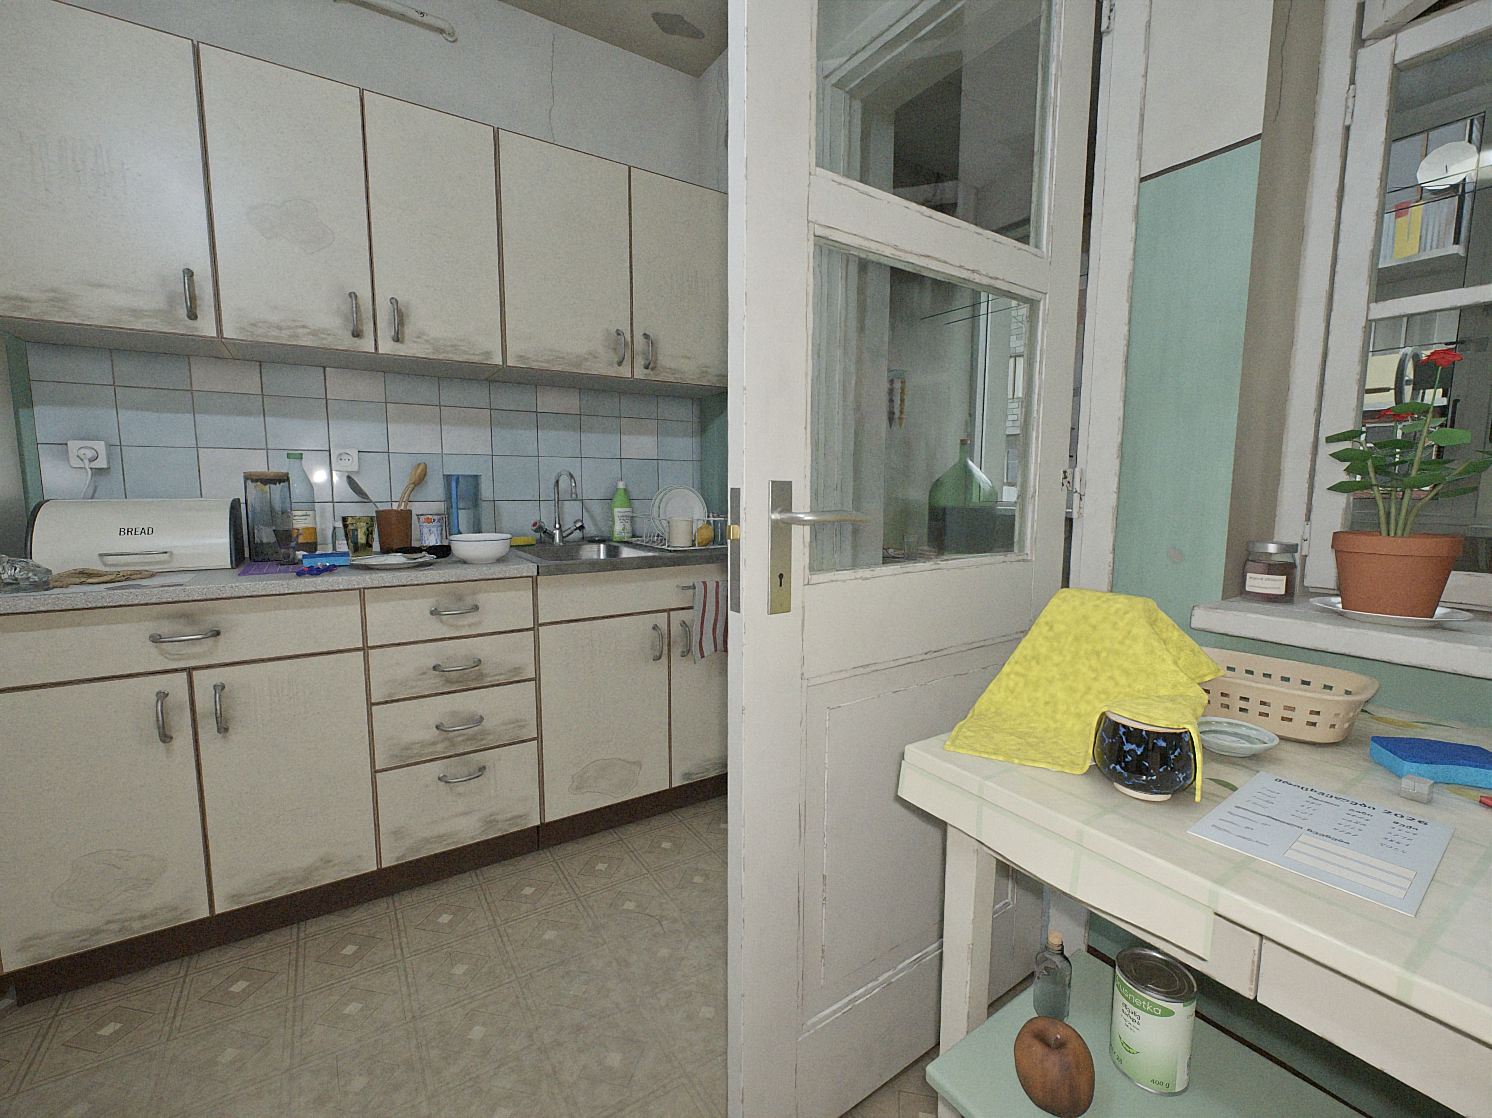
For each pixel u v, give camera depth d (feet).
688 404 8.434
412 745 5.365
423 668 5.354
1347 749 2.578
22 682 4.093
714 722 6.974
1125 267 3.976
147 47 4.704
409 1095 3.732
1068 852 2.028
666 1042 4.096
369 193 5.517
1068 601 2.844
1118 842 1.907
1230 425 3.596
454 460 6.980
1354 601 3.133
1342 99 3.625
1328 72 3.667
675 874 5.849
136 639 4.368
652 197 6.882
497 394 7.153
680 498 7.593
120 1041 4.083
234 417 5.940
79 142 4.565
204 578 4.737
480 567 5.420
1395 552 2.952
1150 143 3.852
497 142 6.029
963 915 2.561
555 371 6.515
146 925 4.541
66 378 5.330
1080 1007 2.573
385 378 6.560
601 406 7.806
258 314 5.193
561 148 6.333
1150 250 3.886
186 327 4.964
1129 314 3.987
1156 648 2.511
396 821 5.354
